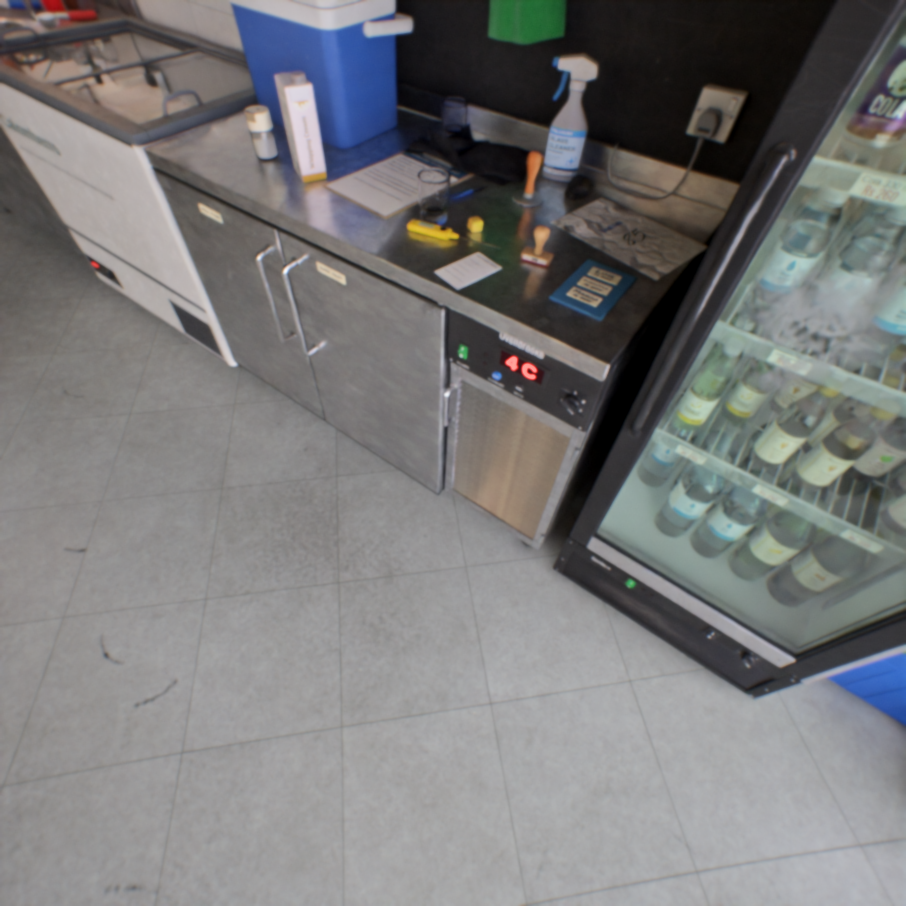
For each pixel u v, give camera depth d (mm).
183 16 1890
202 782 1205
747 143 1093
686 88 1097
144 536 1602
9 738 1259
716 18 1002
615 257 1035
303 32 1168
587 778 1225
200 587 1502
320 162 1189
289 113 1091
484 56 1312
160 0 1912
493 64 1311
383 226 1093
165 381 2029
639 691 1349
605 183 1247
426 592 1509
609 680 1365
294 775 1217
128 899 1083
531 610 1481
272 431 1880
